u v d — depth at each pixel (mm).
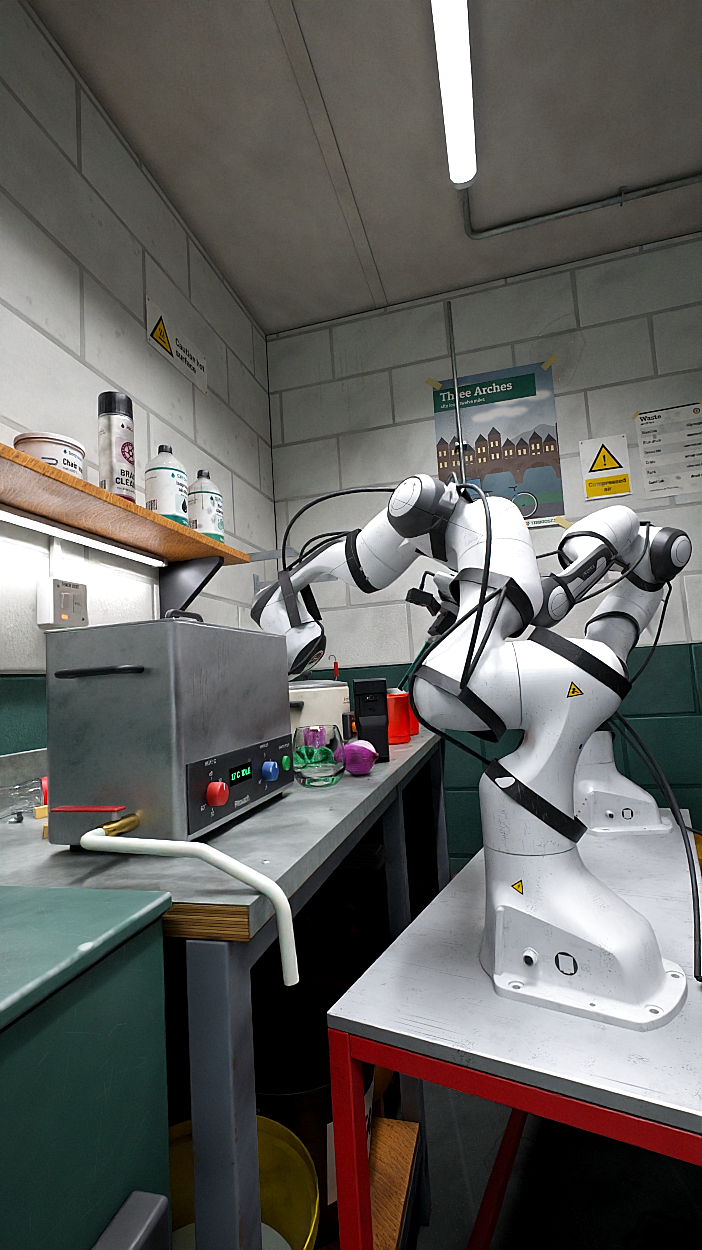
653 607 1251
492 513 781
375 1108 1290
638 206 1727
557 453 1906
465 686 643
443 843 1860
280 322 2168
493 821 653
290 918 462
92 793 614
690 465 1796
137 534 1120
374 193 1620
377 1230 887
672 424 1819
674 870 922
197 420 1644
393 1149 1038
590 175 1607
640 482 1834
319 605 2095
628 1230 1046
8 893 462
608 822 1153
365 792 860
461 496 874
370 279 1960
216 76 1284
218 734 672
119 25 1174
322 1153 861
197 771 617
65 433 1120
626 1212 1081
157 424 1439
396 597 2019
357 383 2124
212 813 640
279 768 834
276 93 1329
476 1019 560
